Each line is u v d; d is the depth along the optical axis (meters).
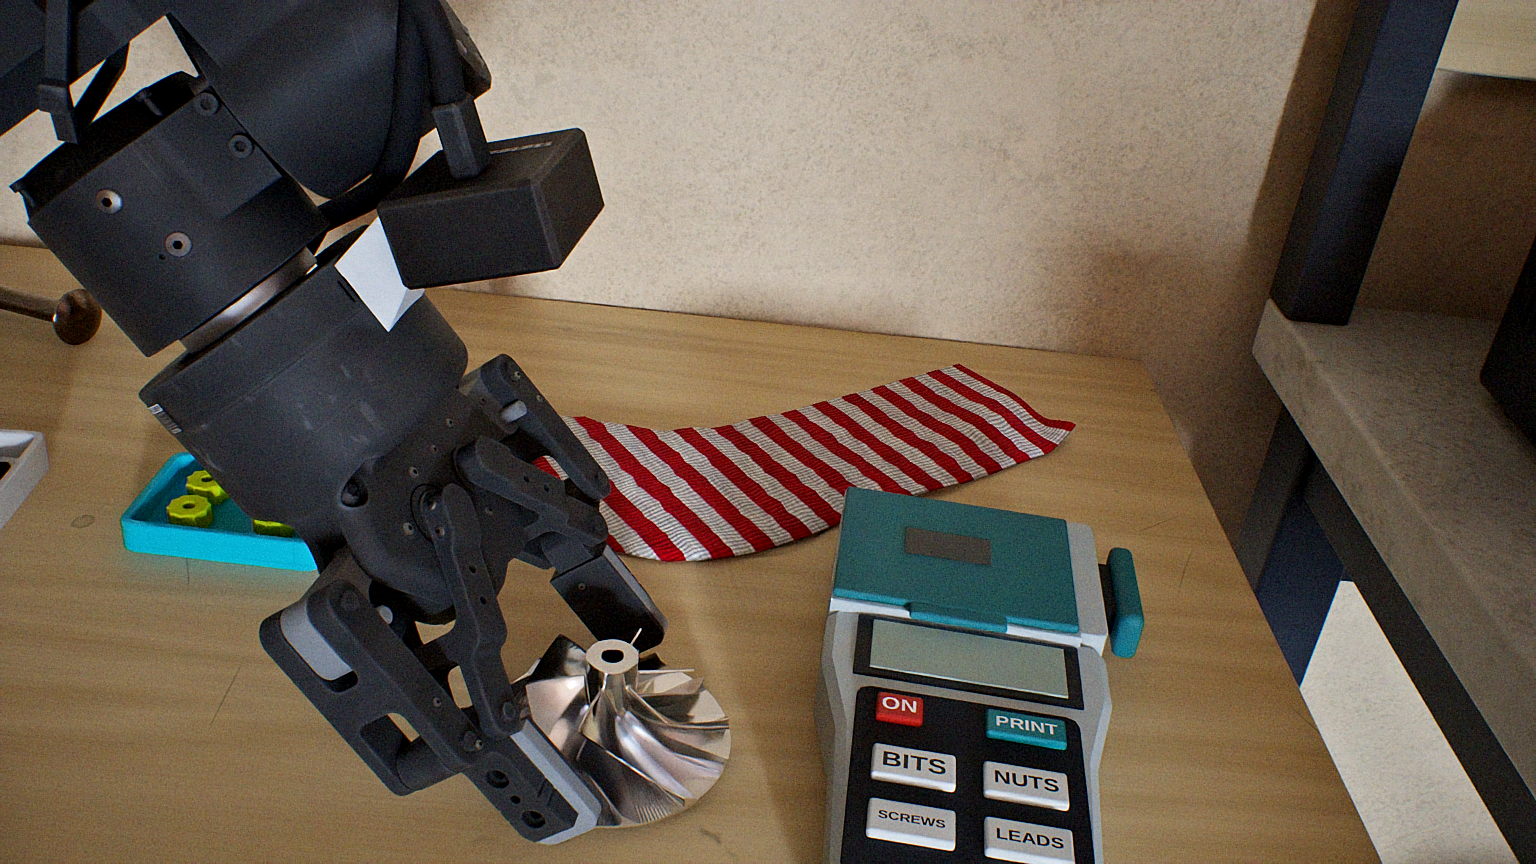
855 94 0.654
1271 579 0.679
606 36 0.642
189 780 0.402
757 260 0.696
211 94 0.330
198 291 0.342
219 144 0.337
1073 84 0.651
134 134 0.333
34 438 0.522
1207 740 0.465
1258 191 0.675
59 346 0.612
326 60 0.329
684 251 0.695
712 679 0.465
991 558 0.482
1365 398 0.591
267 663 0.449
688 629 0.487
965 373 0.674
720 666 0.472
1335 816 0.440
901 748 0.400
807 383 0.657
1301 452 0.646
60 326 0.602
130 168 0.332
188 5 0.321
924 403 0.644
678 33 0.641
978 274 0.699
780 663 0.476
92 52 0.320
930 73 0.649
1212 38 0.639
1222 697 0.486
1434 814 0.876
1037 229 0.686
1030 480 0.601
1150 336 0.714
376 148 0.349
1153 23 0.636
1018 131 0.662
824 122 0.661
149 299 0.343
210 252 0.341
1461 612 0.479
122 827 0.385
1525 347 0.564
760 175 0.675
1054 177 0.673
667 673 0.425
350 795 0.404
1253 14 0.634
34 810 0.387
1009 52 0.644
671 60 0.648
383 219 0.332
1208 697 0.485
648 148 0.669
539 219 0.325
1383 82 0.598
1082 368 0.702
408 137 0.339
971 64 0.647
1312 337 0.641
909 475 0.587
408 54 0.324
